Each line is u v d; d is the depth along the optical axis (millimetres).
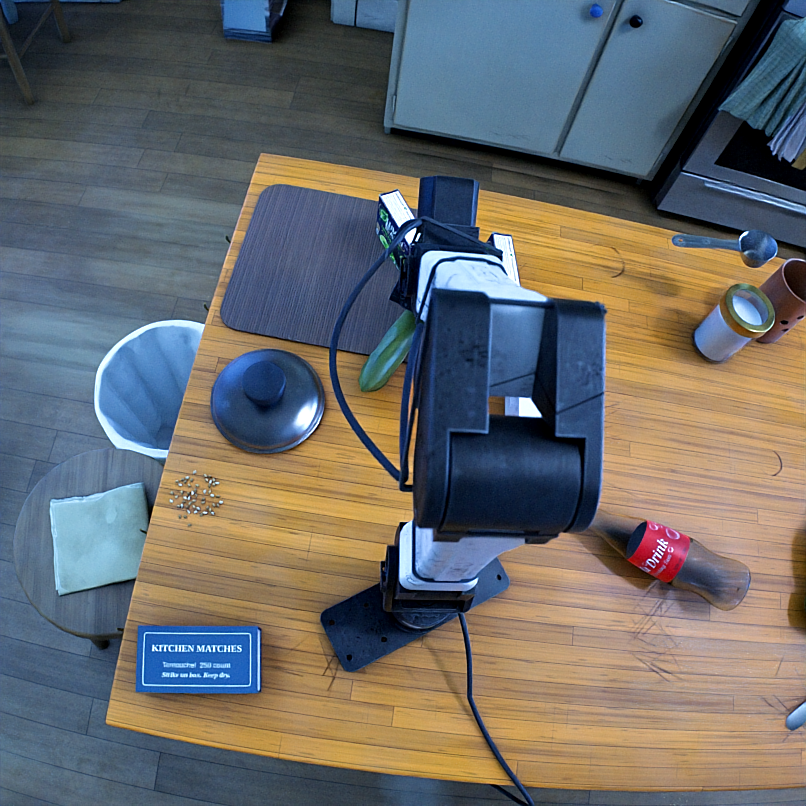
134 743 1240
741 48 1439
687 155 1731
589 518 331
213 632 613
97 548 967
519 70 1616
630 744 652
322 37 2121
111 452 1038
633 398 817
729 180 1754
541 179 1975
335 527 706
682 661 694
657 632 704
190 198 1783
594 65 1576
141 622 639
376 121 1985
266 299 800
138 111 1894
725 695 683
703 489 780
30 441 1457
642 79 1580
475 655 671
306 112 1966
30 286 1614
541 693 664
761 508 780
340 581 684
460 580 503
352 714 633
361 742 623
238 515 697
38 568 948
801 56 1270
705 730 666
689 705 675
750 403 838
